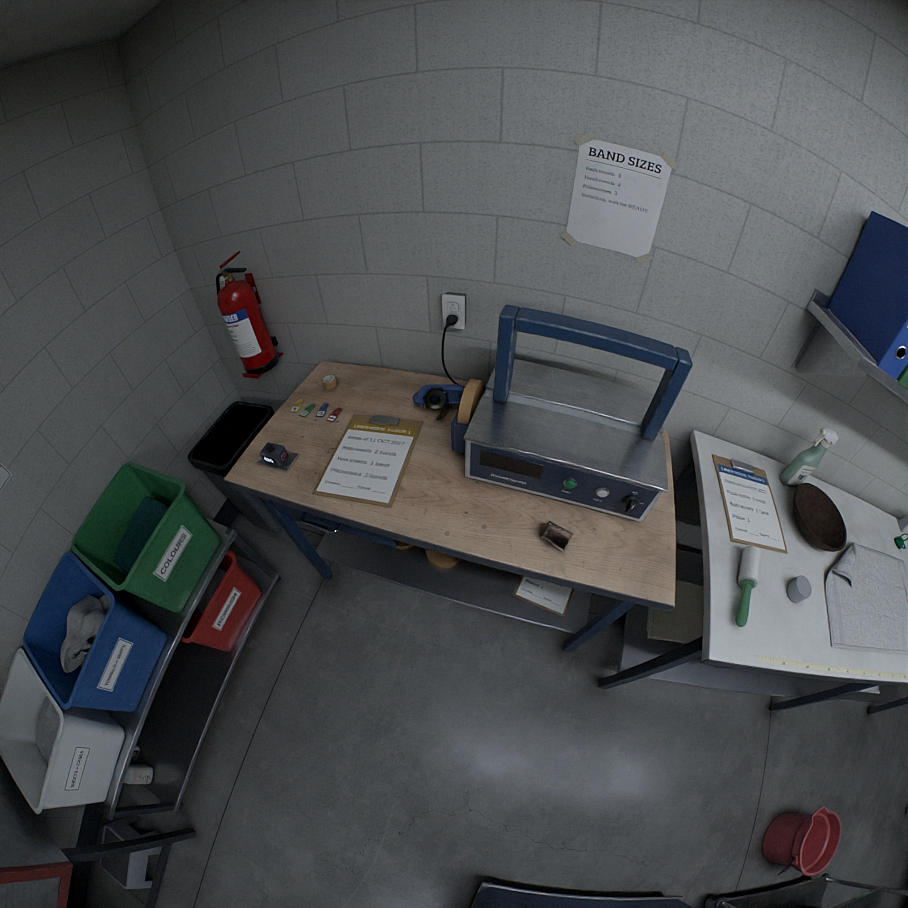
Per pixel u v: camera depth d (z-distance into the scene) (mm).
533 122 496
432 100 489
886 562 705
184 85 375
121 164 518
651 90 340
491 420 838
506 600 1446
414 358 1212
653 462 770
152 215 775
